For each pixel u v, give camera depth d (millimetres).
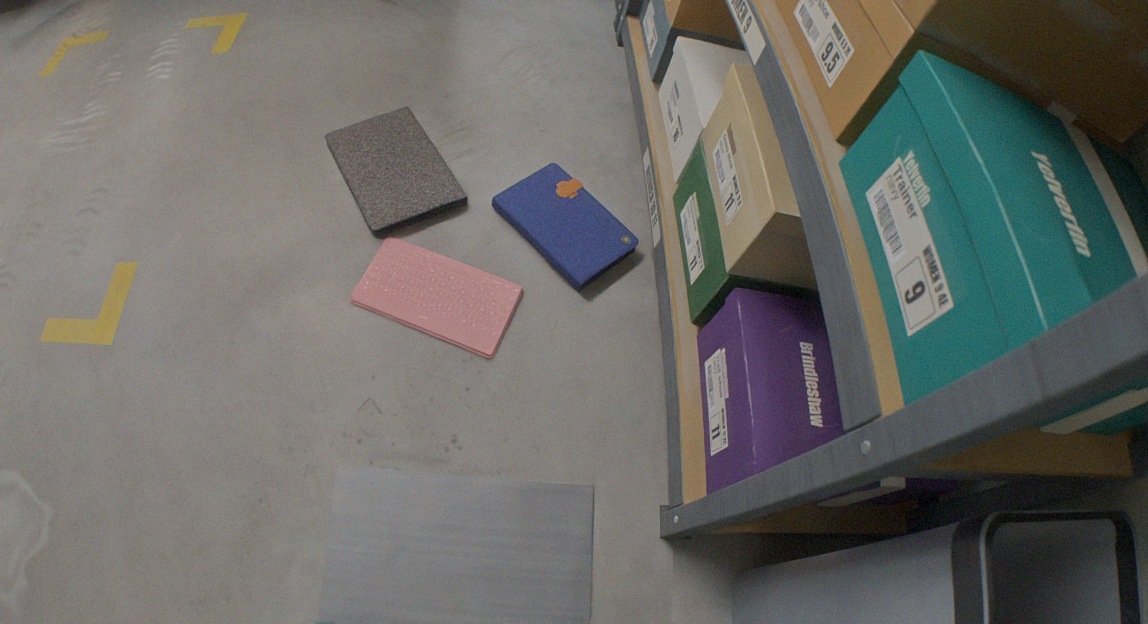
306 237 884
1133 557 292
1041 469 311
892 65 320
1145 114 239
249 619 690
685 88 771
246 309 839
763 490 477
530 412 790
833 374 588
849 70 374
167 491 743
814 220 408
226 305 841
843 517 663
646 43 946
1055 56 245
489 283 850
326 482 753
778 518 663
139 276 860
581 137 969
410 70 1026
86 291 851
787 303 618
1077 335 169
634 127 984
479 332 822
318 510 740
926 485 543
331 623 668
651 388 805
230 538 725
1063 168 249
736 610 683
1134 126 256
